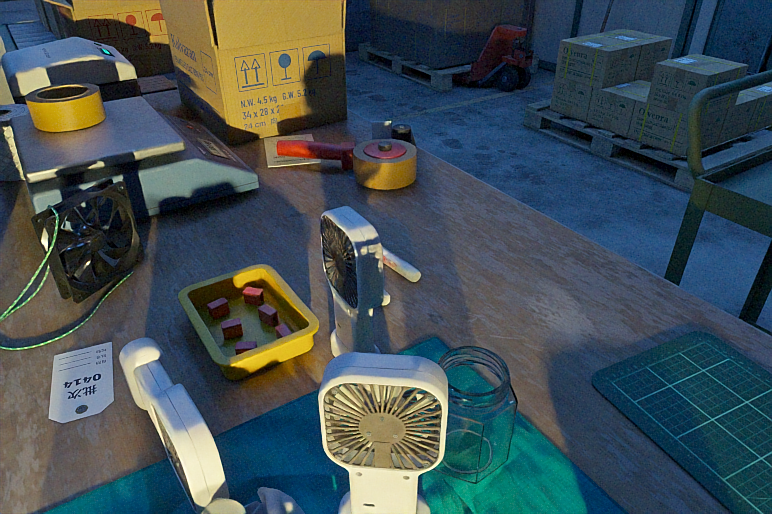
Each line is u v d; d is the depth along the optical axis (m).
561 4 4.455
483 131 3.584
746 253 2.376
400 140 1.032
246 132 1.166
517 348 0.643
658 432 0.540
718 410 0.562
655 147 2.971
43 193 0.794
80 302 0.721
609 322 0.680
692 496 0.486
